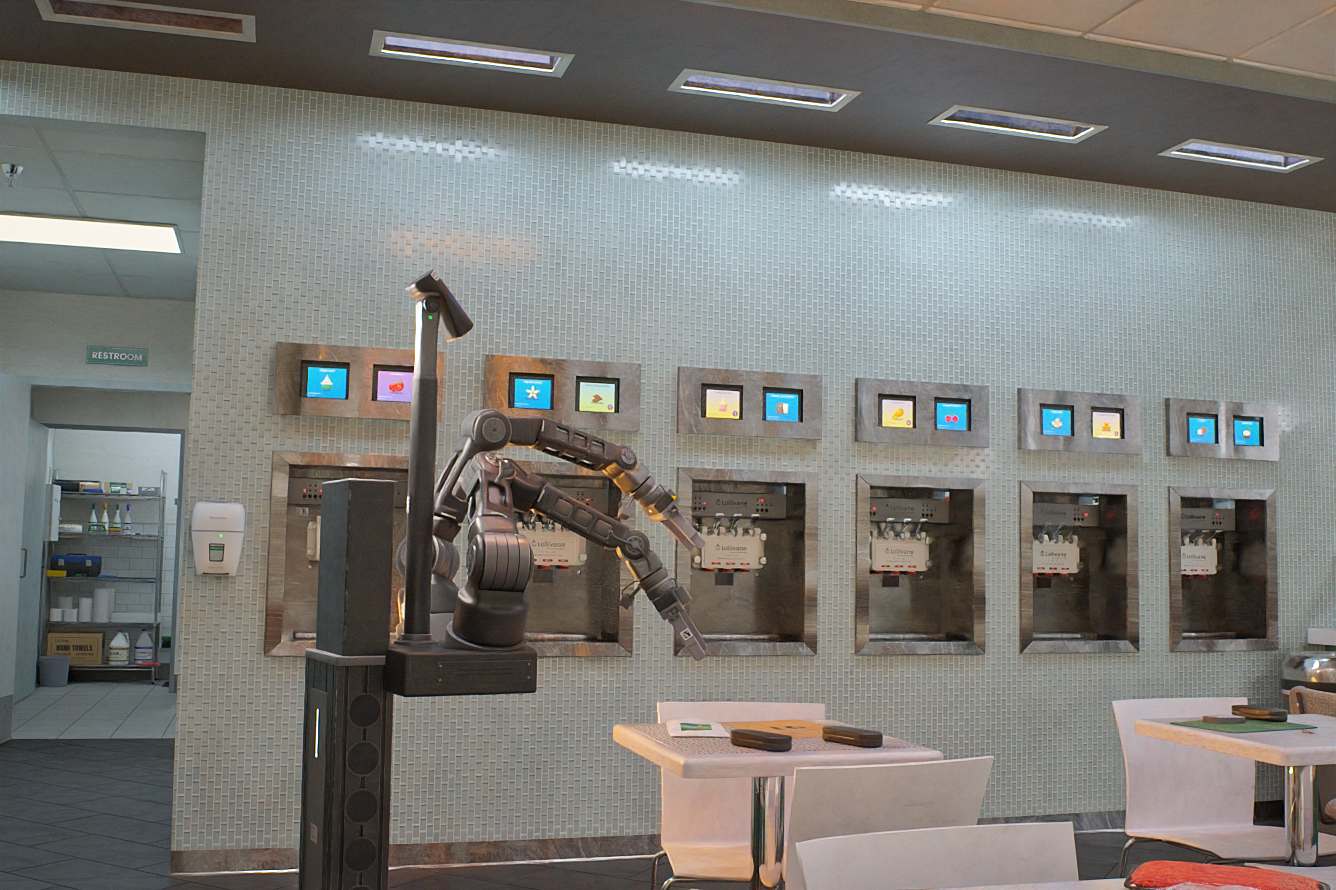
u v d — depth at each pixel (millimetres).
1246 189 5975
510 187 5137
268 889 4441
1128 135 5272
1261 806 5909
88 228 6236
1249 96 4785
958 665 5524
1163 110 4967
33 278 7488
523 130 5172
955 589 5709
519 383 5063
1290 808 3134
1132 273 5943
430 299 2629
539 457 5082
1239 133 5202
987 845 1845
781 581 5585
